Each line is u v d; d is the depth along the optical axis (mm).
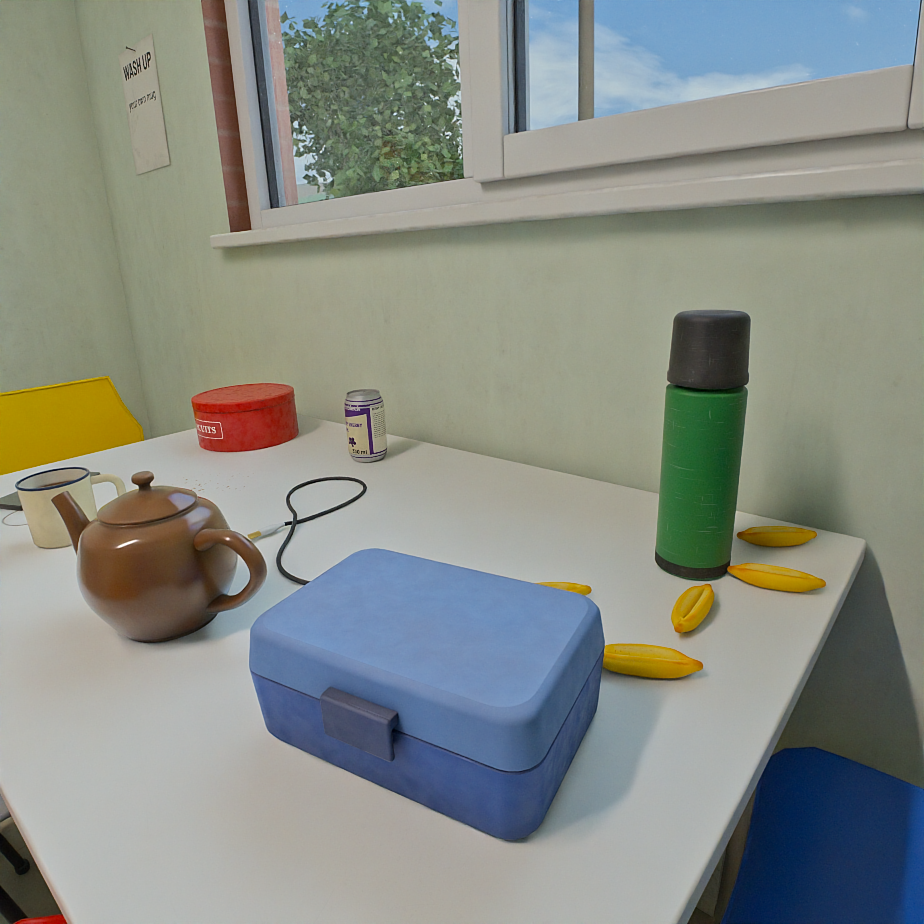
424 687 347
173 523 533
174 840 356
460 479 935
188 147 1448
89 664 524
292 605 435
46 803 383
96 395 1557
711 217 730
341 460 1048
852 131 643
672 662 471
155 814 374
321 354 1308
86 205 1781
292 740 418
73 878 333
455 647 380
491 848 345
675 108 754
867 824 630
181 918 311
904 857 596
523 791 331
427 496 873
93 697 482
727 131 723
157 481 982
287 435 1169
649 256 793
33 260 1705
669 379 589
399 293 1109
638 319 825
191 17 1310
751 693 458
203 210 1474
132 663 524
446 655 373
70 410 1527
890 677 727
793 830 638
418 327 1099
